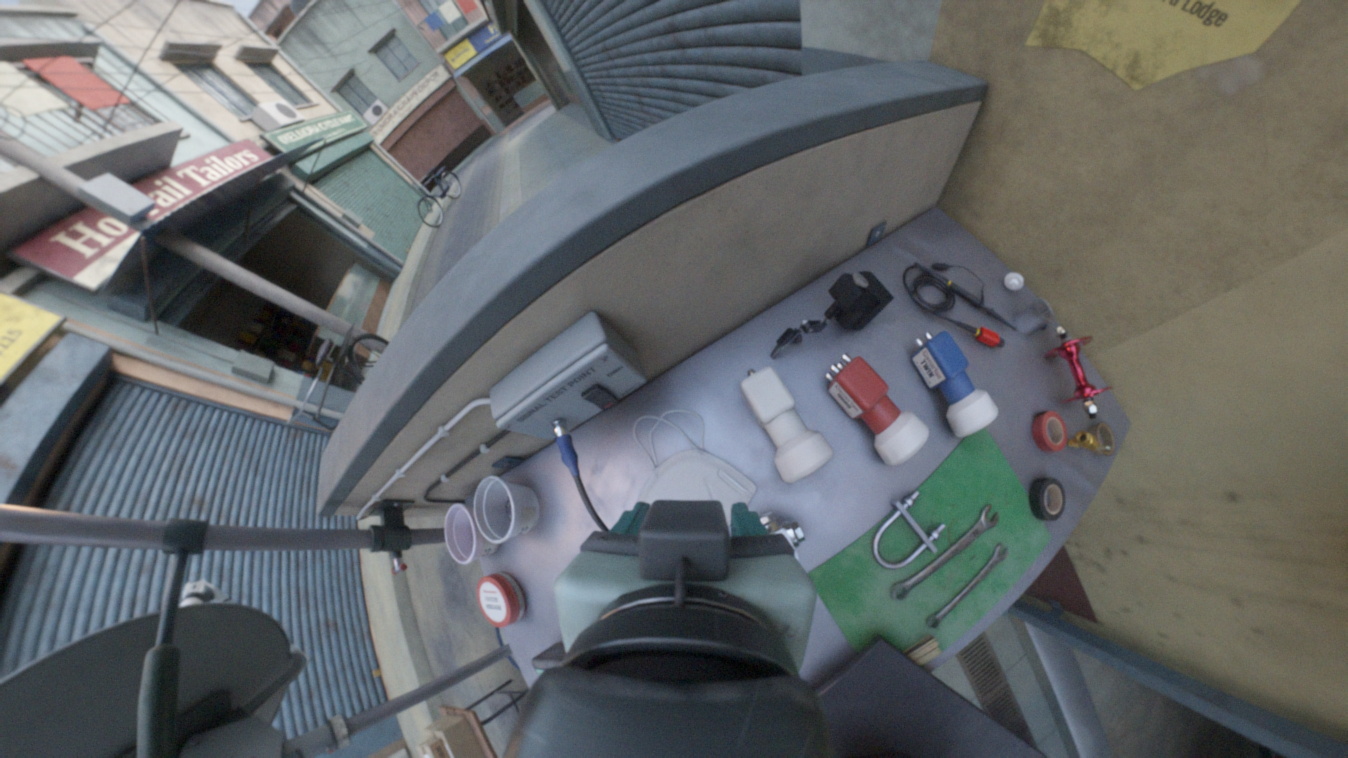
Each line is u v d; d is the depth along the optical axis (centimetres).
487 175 423.1
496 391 22.5
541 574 31.0
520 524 30.4
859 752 9.7
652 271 22.6
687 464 31.4
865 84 16.4
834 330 32.8
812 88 17.6
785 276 32.9
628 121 187.5
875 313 28.4
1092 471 12.6
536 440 36.5
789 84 19.0
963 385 21.0
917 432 20.5
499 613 26.4
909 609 17.6
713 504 10.6
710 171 16.7
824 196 23.3
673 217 19.0
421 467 26.6
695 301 28.9
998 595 13.7
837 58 29.6
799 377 32.1
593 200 16.9
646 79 108.8
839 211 26.3
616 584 7.4
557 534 32.8
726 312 33.5
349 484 20.0
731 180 18.3
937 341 23.1
